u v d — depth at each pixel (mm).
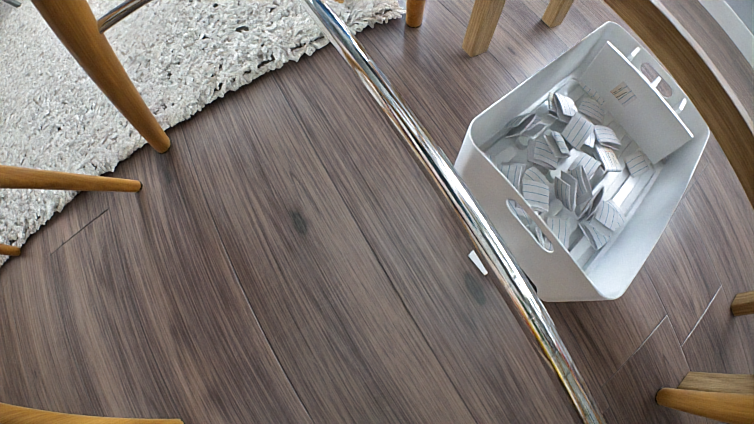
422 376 416
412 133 179
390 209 486
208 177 500
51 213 458
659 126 421
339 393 409
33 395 366
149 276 451
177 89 528
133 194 492
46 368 388
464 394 408
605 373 408
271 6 587
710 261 456
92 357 405
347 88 549
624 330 427
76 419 229
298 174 502
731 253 459
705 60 270
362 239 472
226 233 473
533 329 149
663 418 374
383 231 476
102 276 448
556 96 473
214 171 503
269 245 469
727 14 656
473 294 449
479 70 565
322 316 440
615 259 380
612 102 481
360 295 449
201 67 544
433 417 399
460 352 426
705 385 328
